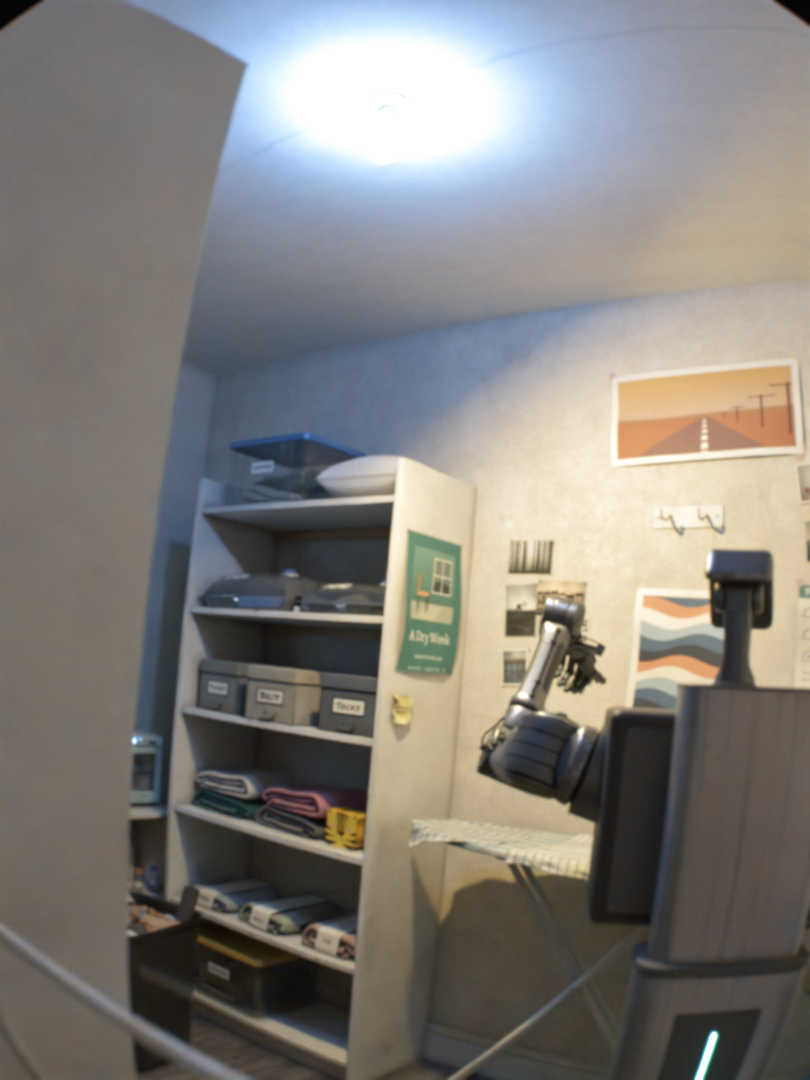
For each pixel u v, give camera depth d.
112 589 0.694
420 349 2.863
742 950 0.892
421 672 2.392
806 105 1.311
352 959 2.253
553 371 2.546
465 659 2.568
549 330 2.576
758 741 0.932
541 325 2.596
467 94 1.534
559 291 2.444
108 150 0.669
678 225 1.956
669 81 1.377
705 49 1.234
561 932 2.008
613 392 2.411
